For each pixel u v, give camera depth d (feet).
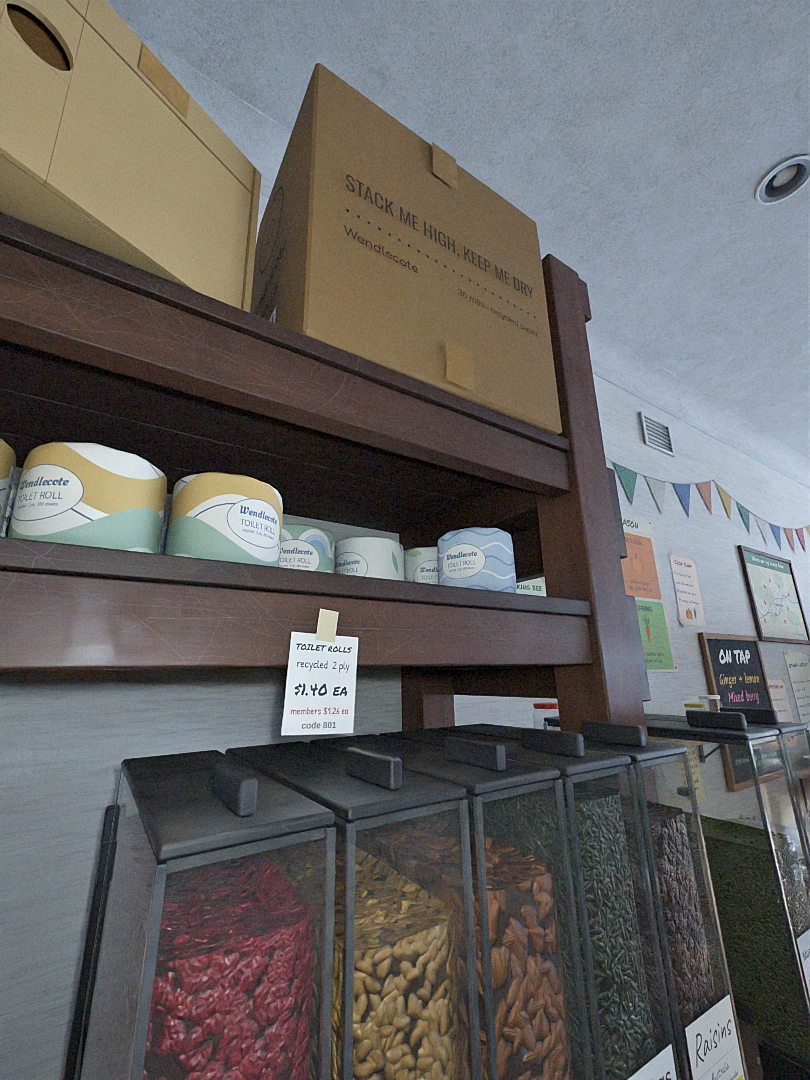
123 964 0.970
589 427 2.615
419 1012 1.002
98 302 1.345
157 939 0.780
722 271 5.369
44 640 1.094
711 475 7.973
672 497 6.975
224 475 1.500
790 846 2.049
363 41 3.379
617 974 1.317
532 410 2.332
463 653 1.775
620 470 6.298
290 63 3.489
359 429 1.777
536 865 1.345
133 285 1.396
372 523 3.593
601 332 6.243
